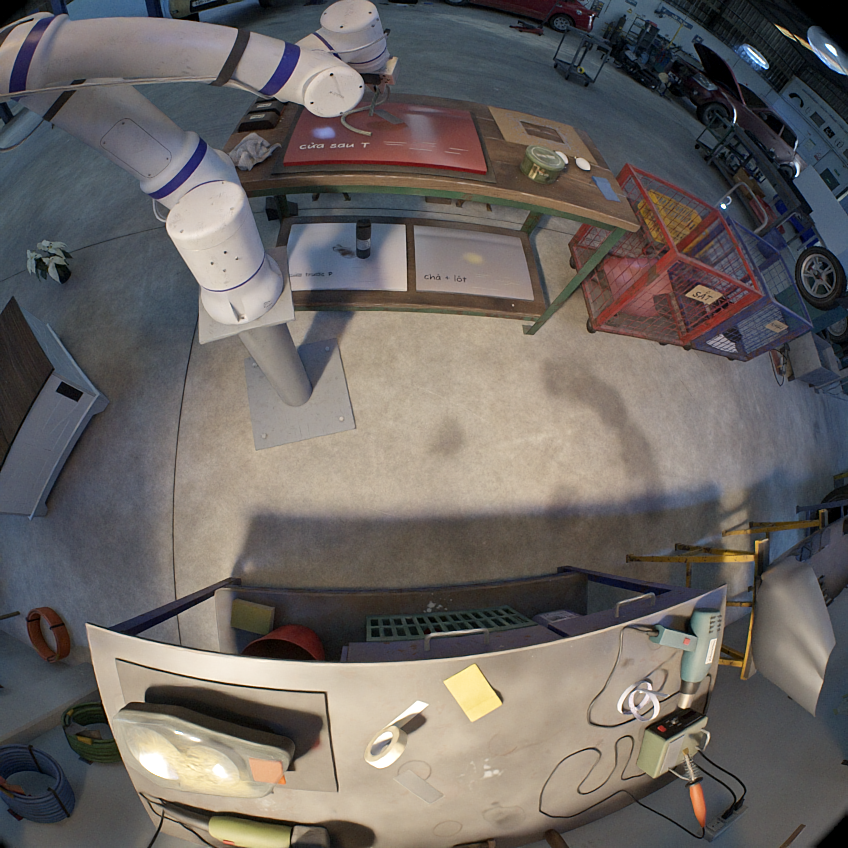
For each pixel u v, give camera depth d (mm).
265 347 924
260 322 738
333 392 1498
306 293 1407
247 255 583
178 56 191
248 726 447
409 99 885
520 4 3495
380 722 501
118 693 432
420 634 959
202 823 332
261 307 717
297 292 1404
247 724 452
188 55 198
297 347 1524
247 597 1126
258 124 756
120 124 288
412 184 793
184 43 178
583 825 447
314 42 341
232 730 395
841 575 808
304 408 1469
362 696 511
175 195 493
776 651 470
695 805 271
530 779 488
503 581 1285
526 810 463
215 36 195
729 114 3110
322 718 485
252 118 743
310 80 329
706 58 2490
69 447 1217
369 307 1448
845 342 2160
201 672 481
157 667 468
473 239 1552
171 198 497
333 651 1119
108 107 243
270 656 1075
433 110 838
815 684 284
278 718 474
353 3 277
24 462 951
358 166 756
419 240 1507
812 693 278
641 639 582
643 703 538
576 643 570
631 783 487
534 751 507
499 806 465
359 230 1263
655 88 3478
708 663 500
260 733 412
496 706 518
